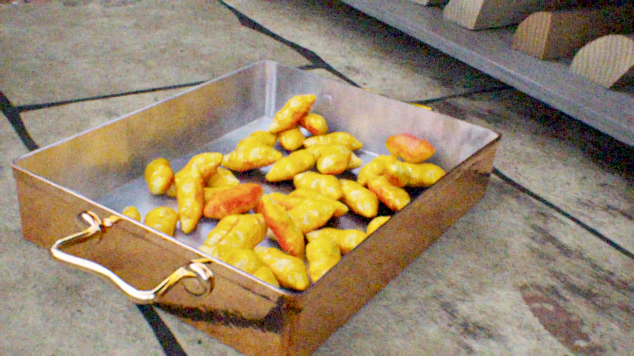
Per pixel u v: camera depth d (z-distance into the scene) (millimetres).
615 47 994
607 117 937
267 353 668
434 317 754
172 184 898
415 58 1380
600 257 870
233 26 1453
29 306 721
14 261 779
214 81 1001
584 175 1038
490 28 1219
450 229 895
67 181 844
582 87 1015
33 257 787
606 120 938
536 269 839
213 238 804
